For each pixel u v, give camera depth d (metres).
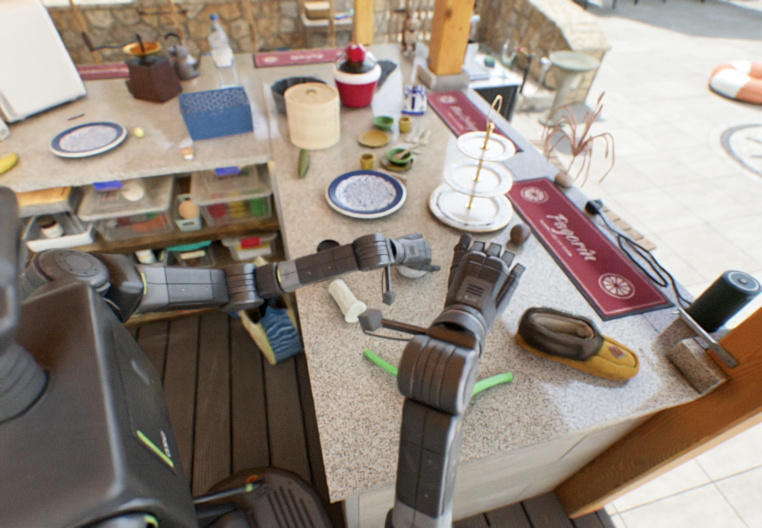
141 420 0.447
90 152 1.459
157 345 1.987
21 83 1.606
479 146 1.136
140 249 1.717
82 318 0.448
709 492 1.554
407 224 1.239
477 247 0.536
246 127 1.622
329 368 0.885
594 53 3.690
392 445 0.771
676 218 2.758
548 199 1.334
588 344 0.833
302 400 1.796
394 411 0.818
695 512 1.506
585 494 1.358
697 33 5.809
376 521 1.111
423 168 1.465
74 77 1.763
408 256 0.884
